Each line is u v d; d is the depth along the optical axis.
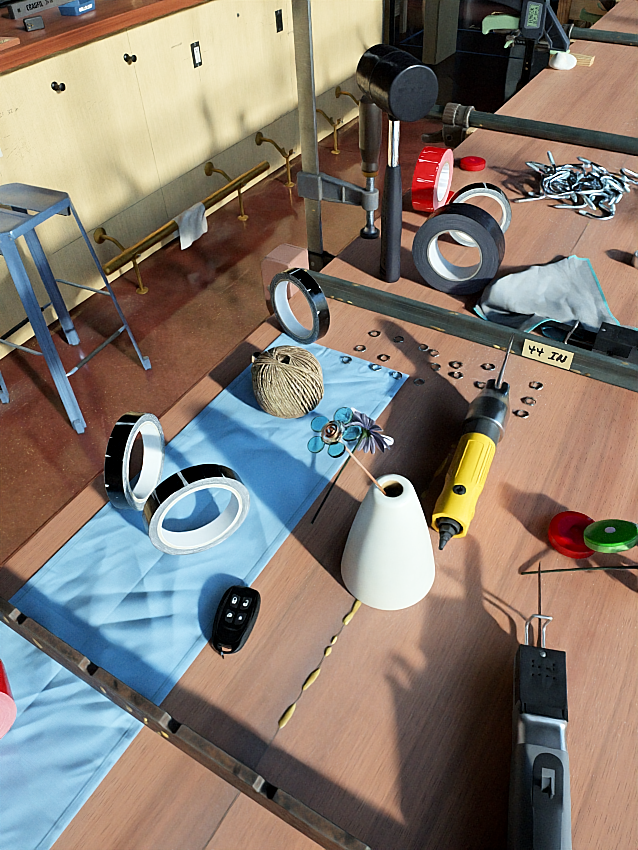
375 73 0.768
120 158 2.829
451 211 0.876
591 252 1.027
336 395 0.805
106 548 0.654
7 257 1.885
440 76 5.116
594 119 1.453
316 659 0.560
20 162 2.414
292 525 0.664
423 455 0.727
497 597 0.595
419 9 6.917
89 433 2.309
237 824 0.469
